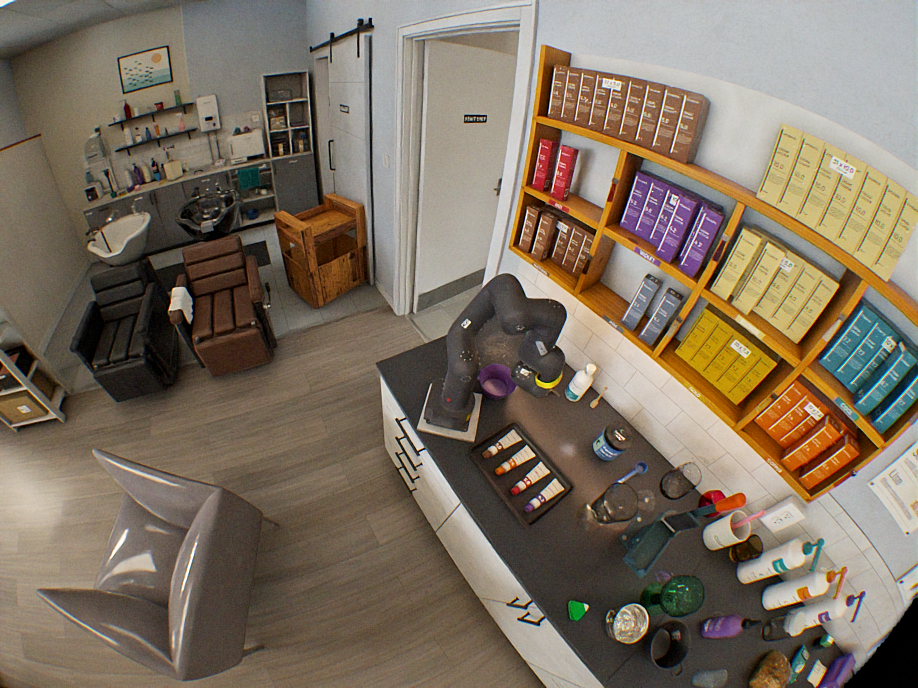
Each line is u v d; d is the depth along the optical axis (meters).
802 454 0.243
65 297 2.331
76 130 2.251
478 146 2.042
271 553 1.050
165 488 0.731
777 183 0.303
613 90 0.561
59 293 2.238
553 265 0.926
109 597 0.373
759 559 0.255
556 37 0.724
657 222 0.593
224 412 1.715
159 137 2.837
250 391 1.880
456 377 0.729
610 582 0.419
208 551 0.596
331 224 2.545
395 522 1.256
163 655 0.272
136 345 1.540
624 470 0.676
